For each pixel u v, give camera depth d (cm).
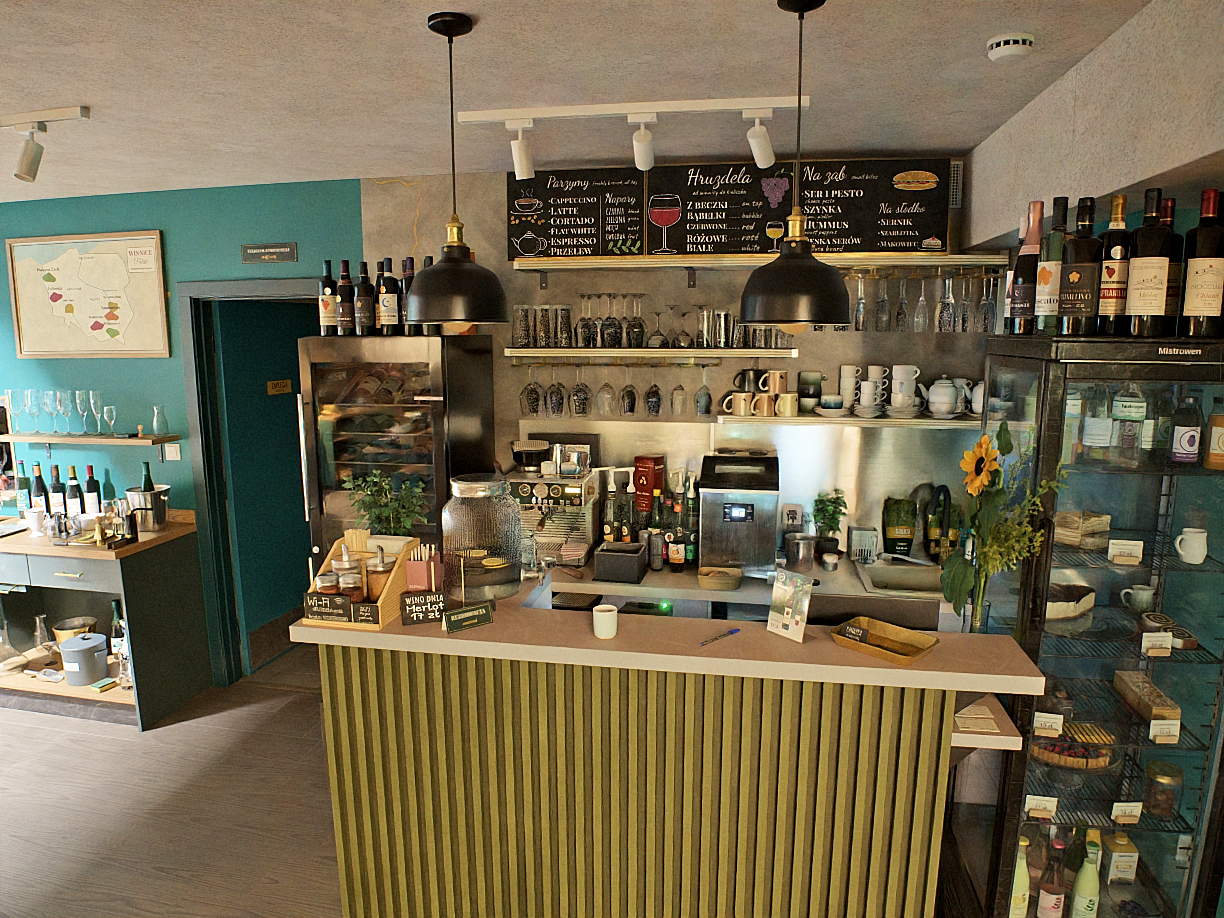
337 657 186.8
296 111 240.6
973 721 172.3
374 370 353.3
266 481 428.8
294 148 290.0
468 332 319.1
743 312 166.1
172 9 160.1
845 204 297.9
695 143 288.5
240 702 391.5
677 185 308.2
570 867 187.5
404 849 193.1
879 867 173.4
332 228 356.4
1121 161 169.1
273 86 214.9
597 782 179.9
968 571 170.9
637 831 181.3
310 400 302.7
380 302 300.9
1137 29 160.6
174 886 257.3
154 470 394.9
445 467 297.3
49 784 314.6
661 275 333.8
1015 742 165.4
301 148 290.2
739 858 176.8
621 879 185.5
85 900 248.6
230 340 396.9
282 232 361.1
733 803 177.1
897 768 167.6
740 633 178.4
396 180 347.4
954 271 308.7
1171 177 155.6
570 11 166.7
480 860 189.2
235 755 341.5
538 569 199.2
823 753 169.0
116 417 394.0
